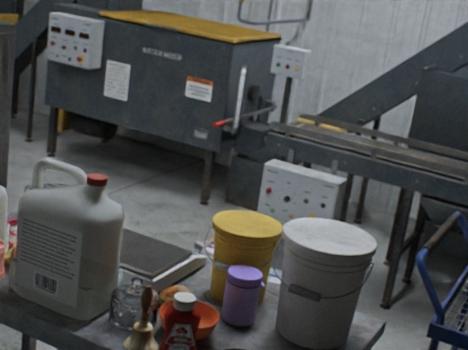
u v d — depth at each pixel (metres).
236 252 2.058
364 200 5.492
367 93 4.960
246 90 5.428
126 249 2.197
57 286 1.912
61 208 1.866
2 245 2.072
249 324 2.008
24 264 1.949
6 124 2.605
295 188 4.196
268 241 2.051
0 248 2.038
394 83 4.866
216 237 2.101
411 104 5.641
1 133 2.595
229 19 6.183
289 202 4.229
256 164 5.378
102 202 1.891
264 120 5.843
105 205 1.890
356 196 5.989
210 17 6.257
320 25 5.847
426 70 4.455
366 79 5.767
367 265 1.917
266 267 2.104
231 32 5.425
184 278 2.237
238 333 1.970
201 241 4.629
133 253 2.177
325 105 5.957
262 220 2.164
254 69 5.456
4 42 2.497
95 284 1.897
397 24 5.579
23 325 1.929
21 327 1.990
